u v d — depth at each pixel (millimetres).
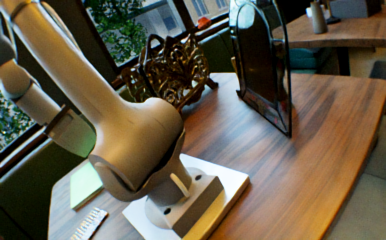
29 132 825
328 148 249
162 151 221
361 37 494
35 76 691
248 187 260
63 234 323
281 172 256
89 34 783
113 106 202
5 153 762
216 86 612
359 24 597
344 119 276
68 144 418
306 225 182
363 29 541
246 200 244
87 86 190
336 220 181
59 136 405
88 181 439
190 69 520
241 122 398
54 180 715
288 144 292
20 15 158
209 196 242
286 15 1835
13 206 621
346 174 204
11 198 618
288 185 234
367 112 261
